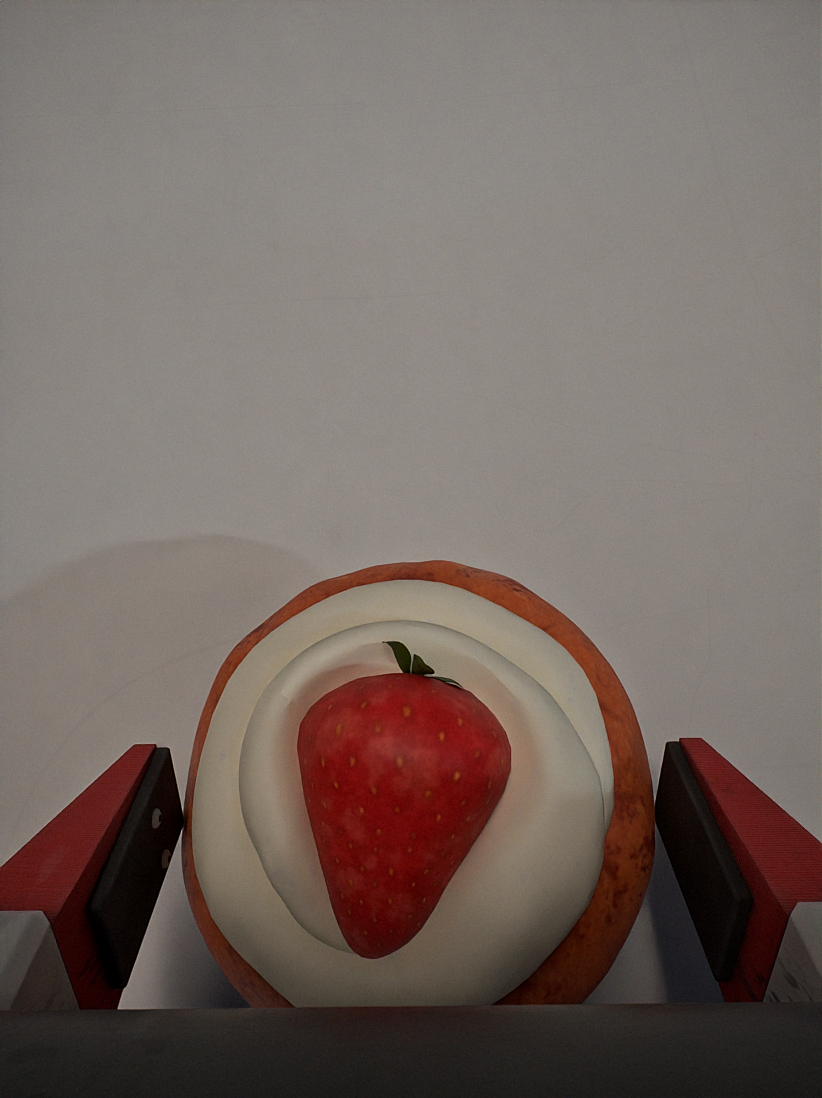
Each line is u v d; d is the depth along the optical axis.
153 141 0.224
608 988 0.143
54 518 0.187
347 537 0.178
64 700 0.171
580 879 0.092
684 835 0.103
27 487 0.190
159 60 0.235
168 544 0.181
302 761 0.094
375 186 0.211
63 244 0.215
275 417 0.190
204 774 0.103
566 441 0.180
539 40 0.223
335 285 0.201
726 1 0.221
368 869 0.087
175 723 0.167
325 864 0.092
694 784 0.102
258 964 0.094
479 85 0.219
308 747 0.092
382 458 0.183
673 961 0.143
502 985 0.089
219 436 0.190
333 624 0.108
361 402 0.189
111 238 0.214
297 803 0.094
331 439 0.186
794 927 0.075
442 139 0.214
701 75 0.213
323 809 0.089
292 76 0.227
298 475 0.184
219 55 0.233
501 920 0.088
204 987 0.150
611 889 0.102
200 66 0.233
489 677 0.100
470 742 0.088
